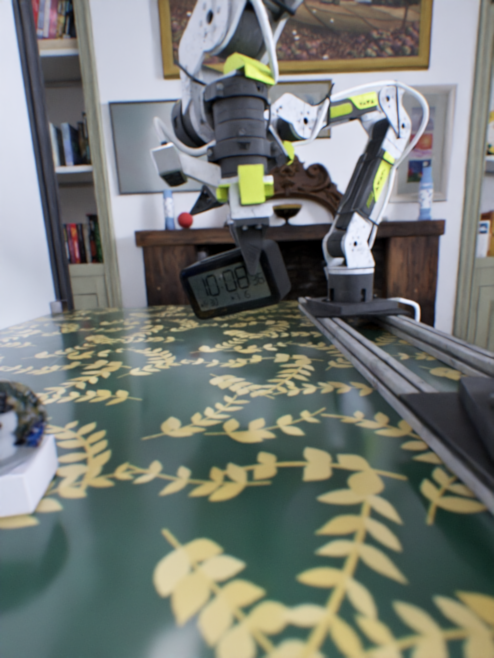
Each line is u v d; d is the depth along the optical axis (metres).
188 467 0.282
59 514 0.236
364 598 0.171
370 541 0.204
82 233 1.785
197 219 1.710
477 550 0.195
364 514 0.225
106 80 1.581
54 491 0.259
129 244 1.732
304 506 0.234
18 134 0.982
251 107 0.373
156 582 0.184
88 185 1.921
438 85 1.566
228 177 0.392
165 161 0.361
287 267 2.303
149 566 0.194
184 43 0.388
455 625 0.157
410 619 0.161
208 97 0.371
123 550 0.205
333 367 0.507
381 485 0.252
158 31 1.543
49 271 1.114
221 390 0.438
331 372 0.486
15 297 0.946
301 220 1.716
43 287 1.078
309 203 1.699
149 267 1.630
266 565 0.191
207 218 1.710
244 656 0.148
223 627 0.160
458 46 1.566
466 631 0.155
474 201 1.687
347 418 0.353
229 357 0.574
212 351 0.613
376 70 1.569
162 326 0.844
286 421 0.352
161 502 0.243
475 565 0.186
